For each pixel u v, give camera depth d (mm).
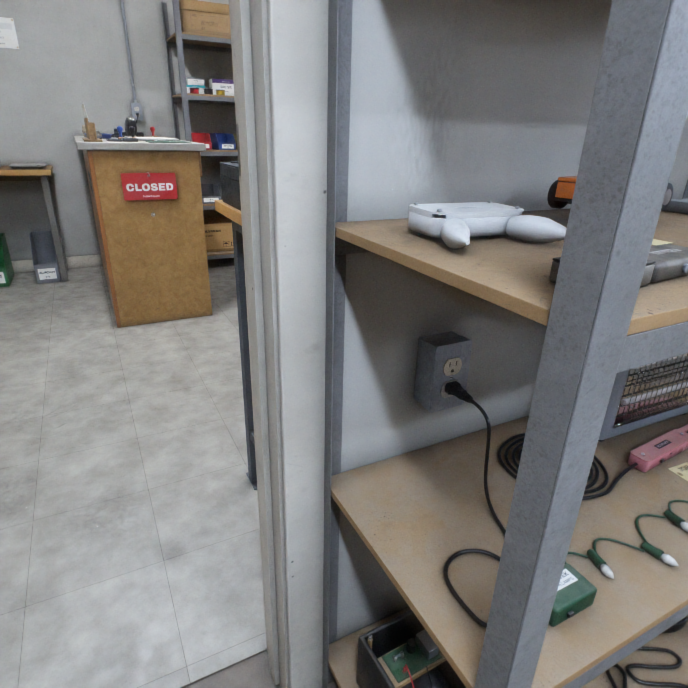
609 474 811
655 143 265
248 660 1036
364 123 603
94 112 3524
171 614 1128
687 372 911
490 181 724
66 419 1860
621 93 263
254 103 572
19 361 2301
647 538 683
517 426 938
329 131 567
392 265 698
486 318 825
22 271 3667
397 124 623
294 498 757
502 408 934
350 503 731
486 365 868
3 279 3314
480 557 644
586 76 735
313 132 565
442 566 629
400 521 700
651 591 603
